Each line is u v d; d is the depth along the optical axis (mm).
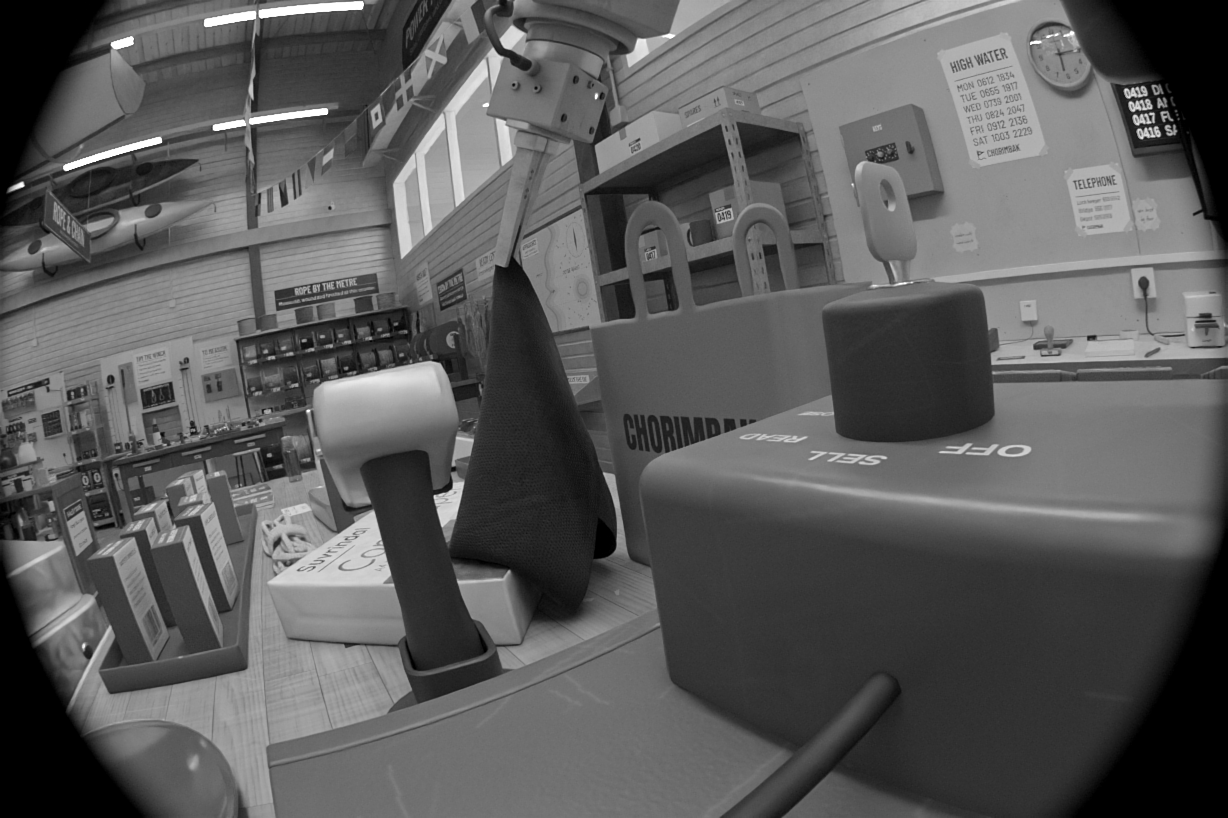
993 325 1568
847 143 1789
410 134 6190
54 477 2290
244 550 641
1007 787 58
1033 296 1419
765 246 2343
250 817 175
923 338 100
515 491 389
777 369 321
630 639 166
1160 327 1029
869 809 75
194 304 5985
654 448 436
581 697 137
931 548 73
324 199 6970
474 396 5210
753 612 108
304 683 321
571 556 392
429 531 251
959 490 74
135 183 4918
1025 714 57
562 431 422
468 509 391
